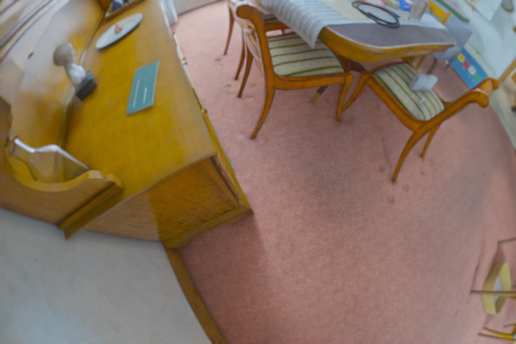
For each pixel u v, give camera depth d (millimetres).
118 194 365
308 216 1120
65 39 412
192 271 1024
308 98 1383
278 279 1012
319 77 882
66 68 355
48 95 344
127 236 607
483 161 1220
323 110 1348
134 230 594
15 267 125
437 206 1110
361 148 1252
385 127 1307
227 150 1257
